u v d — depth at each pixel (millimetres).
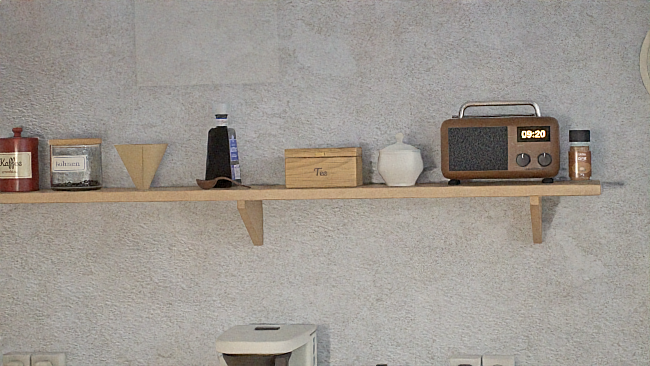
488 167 2876
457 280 3027
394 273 3051
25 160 3056
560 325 2991
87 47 3155
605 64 2948
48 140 3183
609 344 2974
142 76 3135
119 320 3172
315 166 2930
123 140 3150
